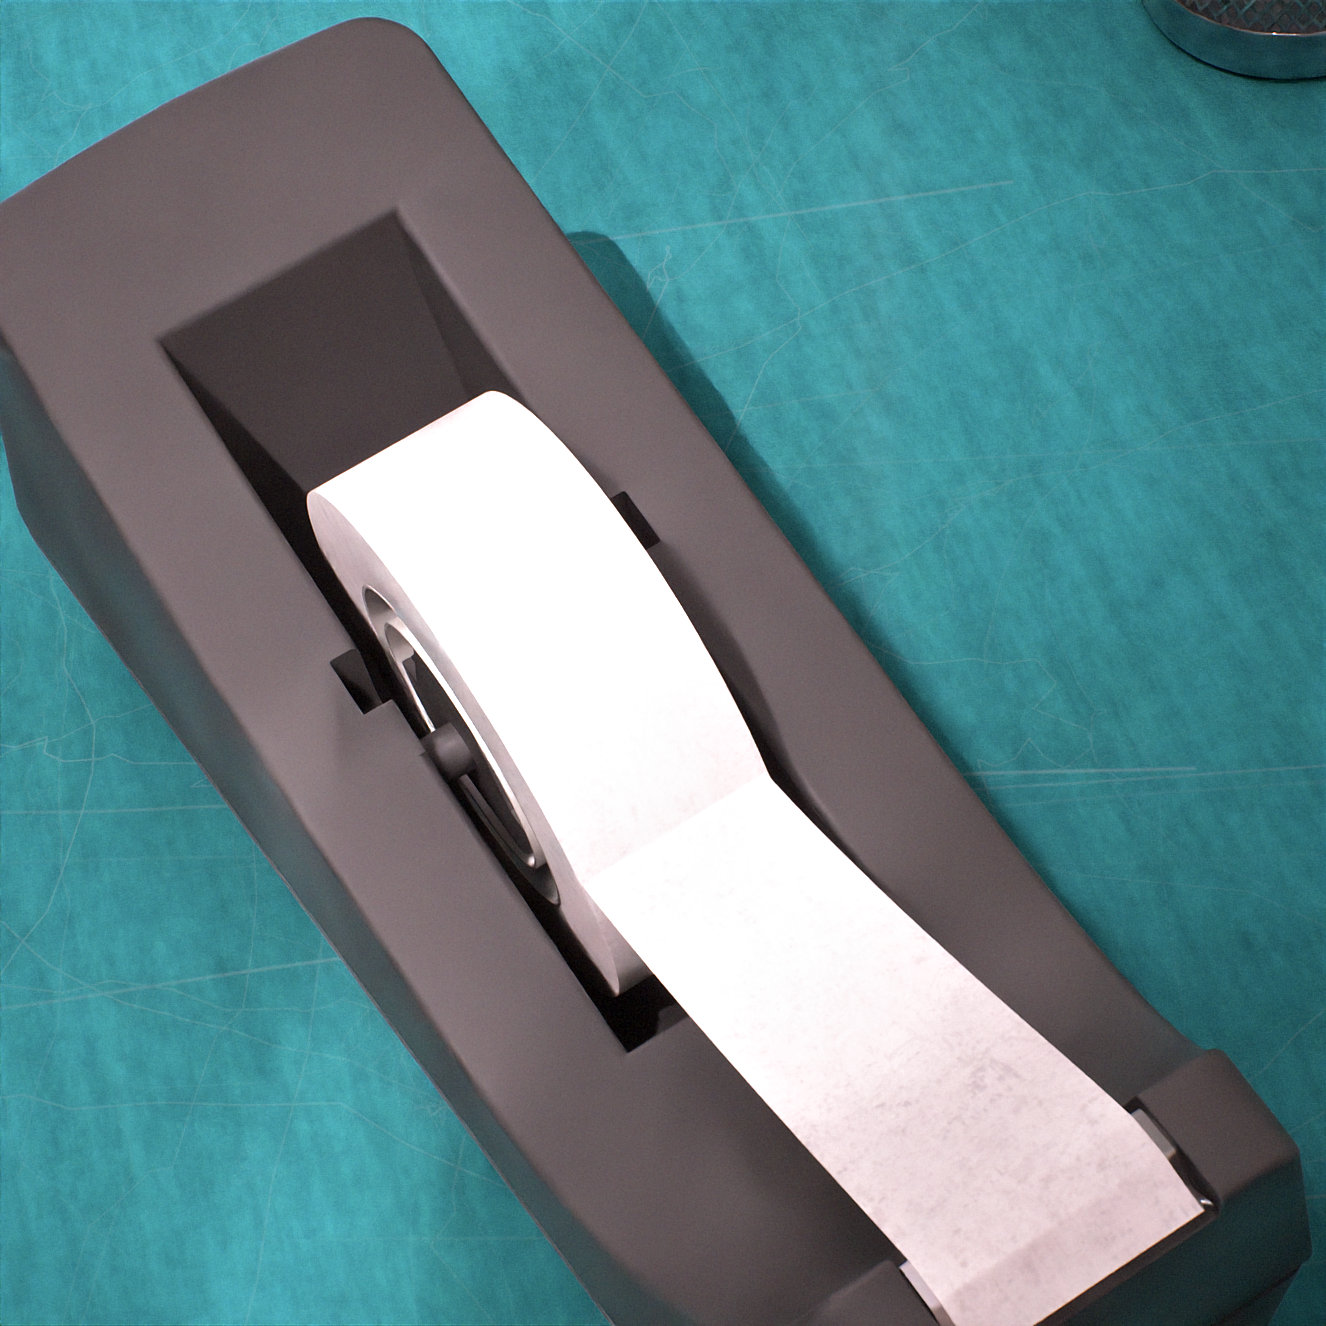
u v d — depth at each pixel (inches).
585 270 10.47
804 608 9.97
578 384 10.32
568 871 9.27
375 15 14.53
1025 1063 7.92
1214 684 11.39
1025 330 12.62
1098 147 13.20
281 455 10.92
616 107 13.86
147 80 14.52
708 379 12.74
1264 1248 8.29
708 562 10.05
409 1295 10.40
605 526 9.19
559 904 9.97
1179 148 13.12
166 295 10.36
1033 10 13.80
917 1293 7.41
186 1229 10.70
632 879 9.16
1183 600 11.65
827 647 9.91
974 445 12.29
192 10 14.79
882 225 13.12
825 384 12.62
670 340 12.92
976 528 12.03
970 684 11.57
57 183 10.45
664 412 10.28
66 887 11.70
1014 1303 7.38
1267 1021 10.50
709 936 8.87
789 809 9.19
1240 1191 7.46
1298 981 10.57
